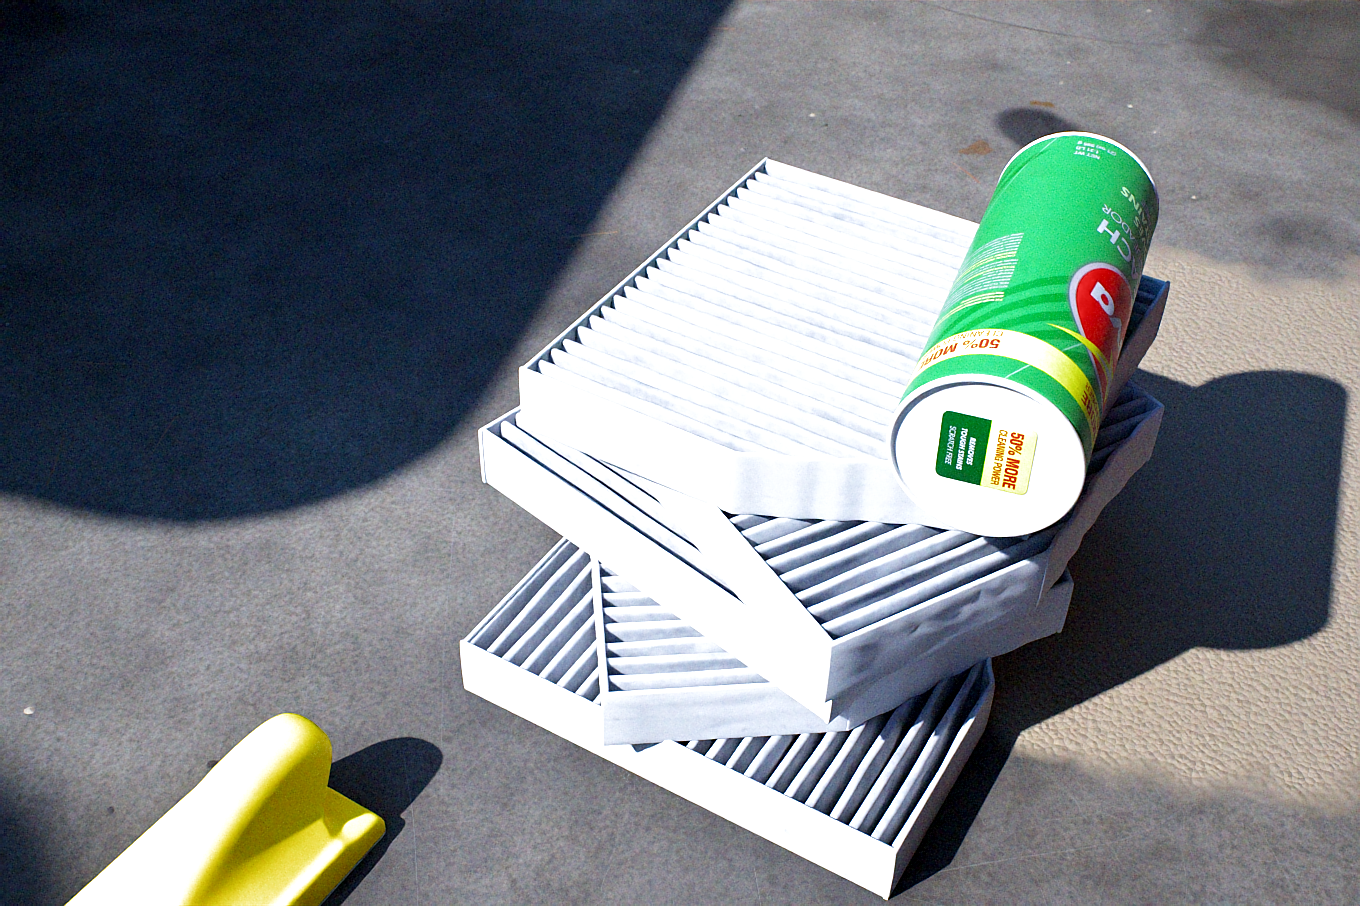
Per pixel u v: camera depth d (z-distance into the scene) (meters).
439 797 0.613
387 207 0.958
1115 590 0.710
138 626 0.681
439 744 0.634
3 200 0.954
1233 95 1.098
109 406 0.800
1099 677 0.669
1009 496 0.519
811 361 0.611
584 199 0.970
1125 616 0.697
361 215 0.950
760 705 0.593
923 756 0.599
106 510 0.739
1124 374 0.629
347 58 1.114
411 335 0.854
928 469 0.524
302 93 1.071
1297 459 0.786
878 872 0.575
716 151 1.021
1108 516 0.749
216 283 0.889
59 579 0.703
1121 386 0.637
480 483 0.759
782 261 0.670
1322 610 0.703
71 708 0.645
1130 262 0.575
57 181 0.973
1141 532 0.741
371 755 0.629
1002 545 0.577
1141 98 1.092
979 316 0.523
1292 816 0.615
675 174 0.997
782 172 0.724
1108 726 0.648
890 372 0.605
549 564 0.678
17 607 0.689
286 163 0.997
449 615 0.690
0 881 0.580
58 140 1.013
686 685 0.593
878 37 1.160
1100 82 1.110
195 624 0.683
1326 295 0.902
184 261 0.906
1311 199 0.988
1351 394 0.829
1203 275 0.916
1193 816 0.614
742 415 0.584
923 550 0.569
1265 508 0.756
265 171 0.988
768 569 0.555
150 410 0.798
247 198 0.962
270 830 0.560
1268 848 0.603
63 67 1.093
